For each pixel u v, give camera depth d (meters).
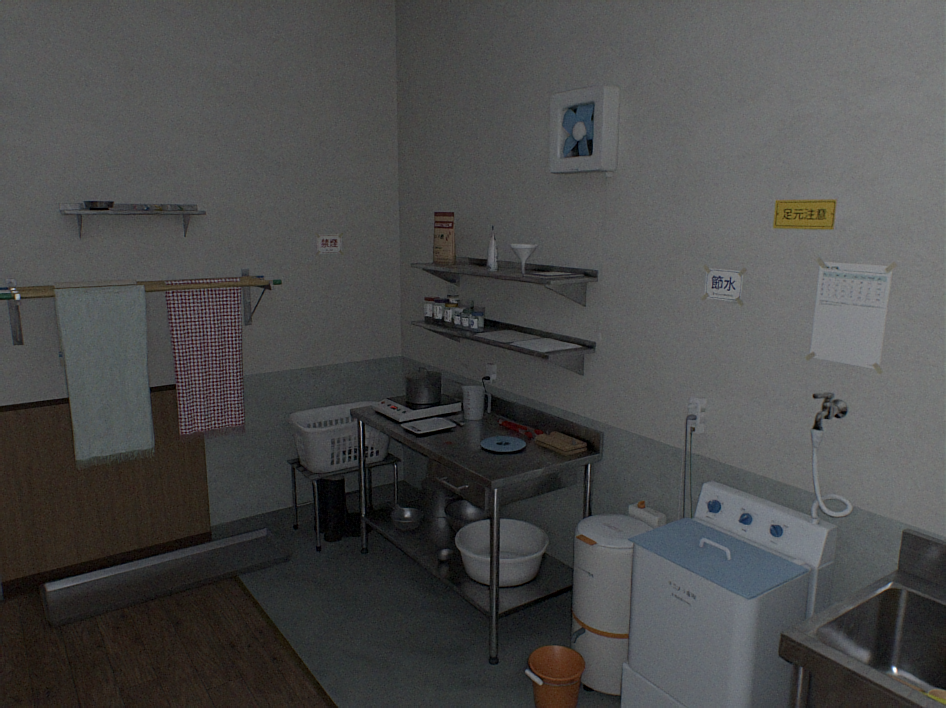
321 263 4.060
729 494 2.384
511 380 3.561
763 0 2.271
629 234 2.826
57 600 3.422
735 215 2.433
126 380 3.227
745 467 2.512
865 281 2.106
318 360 4.148
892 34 1.980
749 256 2.407
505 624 3.232
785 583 2.030
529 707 2.697
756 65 2.313
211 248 3.707
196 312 3.467
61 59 3.213
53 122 3.234
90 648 3.057
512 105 3.320
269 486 4.106
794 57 2.209
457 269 3.376
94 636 3.142
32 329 3.319
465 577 3.199
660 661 2.231
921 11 1.918
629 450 2.957
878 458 2.136
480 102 3.514
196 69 3.529
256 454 4.029
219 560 3.804
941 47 1.889
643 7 2.651
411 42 3.961
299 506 4.226
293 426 3.950
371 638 3.124
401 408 3.577
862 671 1.633
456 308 3.541
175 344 3.437
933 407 1.998
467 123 3.621
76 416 3.180
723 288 2.500
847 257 2.143
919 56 1.932
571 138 2.954
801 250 2.257
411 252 4.217
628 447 2.960
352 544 3.995
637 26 2.683
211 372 3.561
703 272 2.563
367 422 3.590
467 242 3.738
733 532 2.347
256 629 3.190
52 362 3.386
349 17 3.919
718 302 2.526
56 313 3.065
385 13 4.032
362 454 3.775
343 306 4.180
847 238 2.137
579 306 3.103
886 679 1.606
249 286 3.845
